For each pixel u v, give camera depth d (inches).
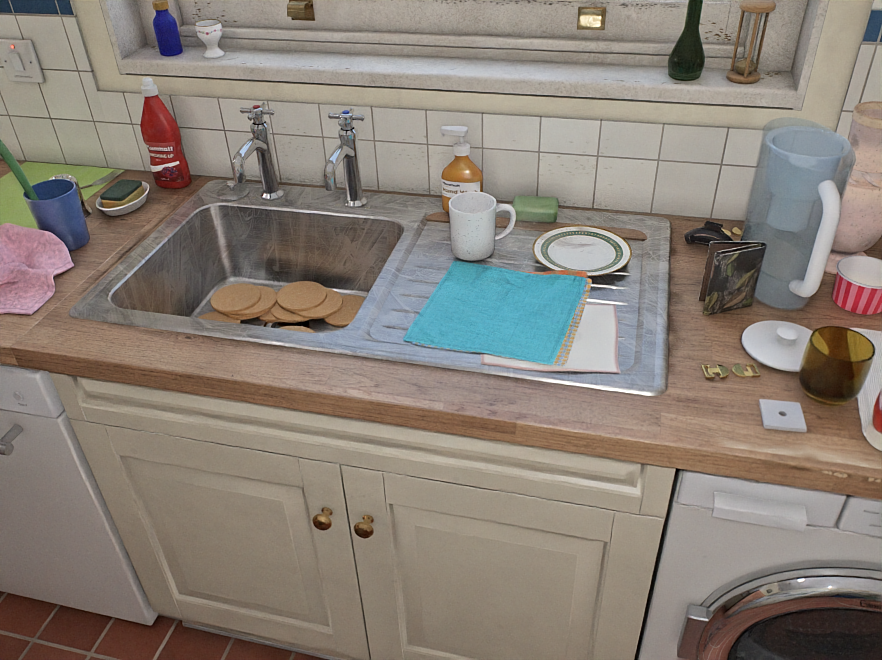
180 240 58.40
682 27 53.98
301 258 61.89
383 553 52.32
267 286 63.48
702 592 48.37
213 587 60.84
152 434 50.98
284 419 46.89
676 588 48.77
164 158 62.03
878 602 42.43
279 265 62.82
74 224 55.03
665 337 44.88
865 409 39.48
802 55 49.73
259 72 58.79
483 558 49.96
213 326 47.58
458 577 51.86
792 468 37.10
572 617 51.37
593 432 39.08
